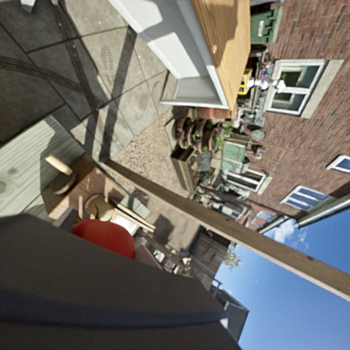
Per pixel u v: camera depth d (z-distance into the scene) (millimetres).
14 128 566
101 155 1087
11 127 554
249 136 4038
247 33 759
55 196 248
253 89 2656
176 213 3084
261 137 3758
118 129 1139
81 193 265
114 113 1048
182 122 1608
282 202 5768
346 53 1655
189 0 322
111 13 715
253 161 4955
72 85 720
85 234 73
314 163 3453
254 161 4929
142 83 1159
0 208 218
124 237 91
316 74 2118
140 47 988
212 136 1441
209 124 1501
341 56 1717
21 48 483
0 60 442
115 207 335
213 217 565
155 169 1842
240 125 4105
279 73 2481
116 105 1041
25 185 247
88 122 897
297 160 3744
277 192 5416
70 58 654
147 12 611
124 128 1190
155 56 1146
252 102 2896
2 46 430
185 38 743
